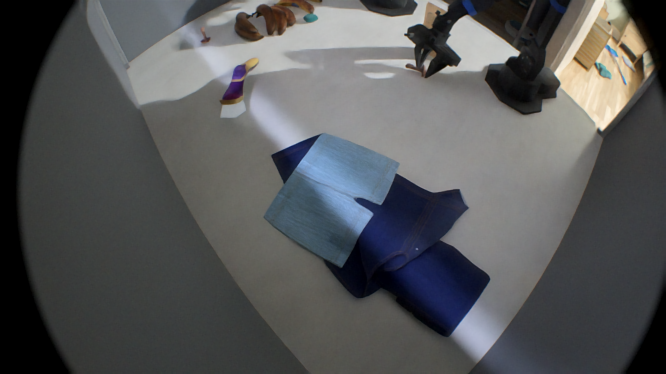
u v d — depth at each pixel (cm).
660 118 33.9
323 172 63.3
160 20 80.1
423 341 49.9
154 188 38.8
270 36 84.4
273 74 76.5
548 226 60.3
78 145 17.0
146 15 73.7
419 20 91.4
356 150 66.2
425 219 59.1
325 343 49.5
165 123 69.1
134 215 23.7
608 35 166.4
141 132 53.7
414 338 50.2
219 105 71.6
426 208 60.3
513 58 74.0
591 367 19.4
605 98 200.2
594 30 178.1
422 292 51.5
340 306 52.6
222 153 65.4
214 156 65.0
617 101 202.5
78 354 6.1
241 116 70.0
